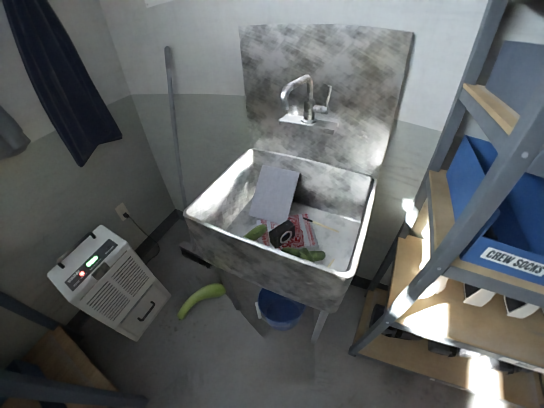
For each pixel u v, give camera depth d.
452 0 0.394
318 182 0.951
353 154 0.809
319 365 1.048
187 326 1.202
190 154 1.241
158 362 1.042
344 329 1.182
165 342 1.125
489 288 0.402
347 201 0.949
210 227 0.665
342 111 0.718
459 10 0.401
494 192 0.284
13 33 0.534
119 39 0.877
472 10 0.388
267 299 1.246
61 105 0.756
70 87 0.773
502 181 0.268
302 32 0.591
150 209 1.531
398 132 0.695
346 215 1.002
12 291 0.773
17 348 0.810
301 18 0.577
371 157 0.783
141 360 1.041
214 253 0.778
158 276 1.441
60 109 0.765
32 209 0.806
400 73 0.556
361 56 0.573
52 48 0.654
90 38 0.802
